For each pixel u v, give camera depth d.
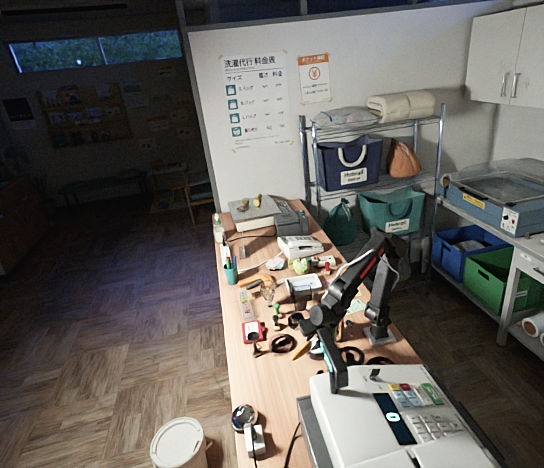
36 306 3.391
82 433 2.134
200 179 6.141
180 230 4.623
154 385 2.396
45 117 5.222
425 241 3.078
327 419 0.858
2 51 4.881
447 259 2.839
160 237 4.494
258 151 2.523
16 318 3.252
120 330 2.945
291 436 1.035
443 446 0.755
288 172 2.632
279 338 1.400
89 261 4.106
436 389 0.968
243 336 1.405
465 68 2.607
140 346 2.749
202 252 4.022
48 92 5.151
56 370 2.616
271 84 2.362
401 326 2.655
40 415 2.283
